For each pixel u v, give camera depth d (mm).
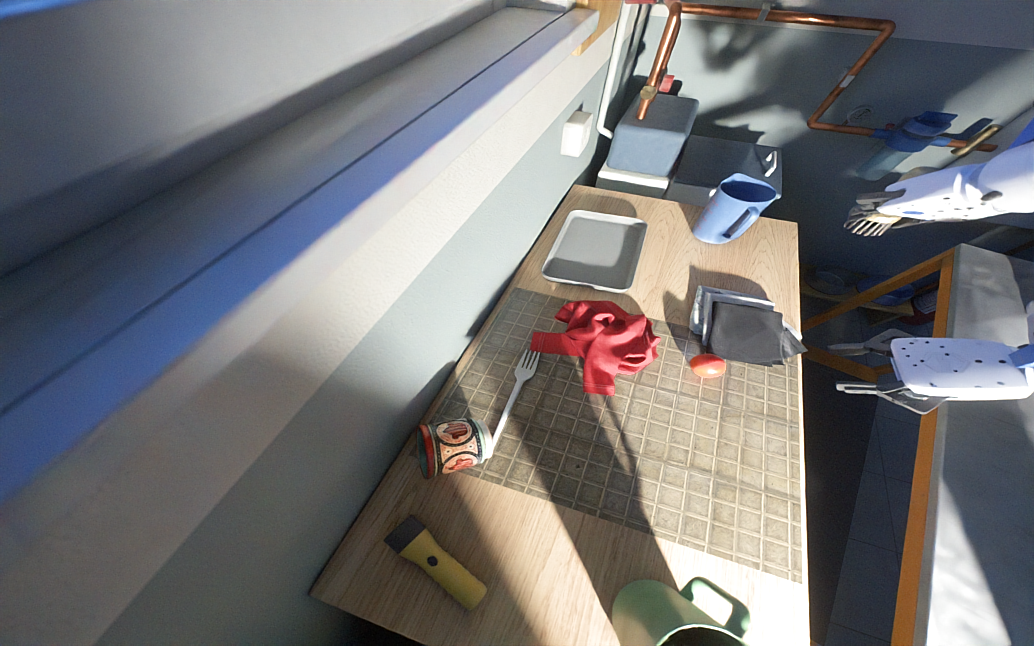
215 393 214
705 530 492
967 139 1074
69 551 174
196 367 155
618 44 774
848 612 1054
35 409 133
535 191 685
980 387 411
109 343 151
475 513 502
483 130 311
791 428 581
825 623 818
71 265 178
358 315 316
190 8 181
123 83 170
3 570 121
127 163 198
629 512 504
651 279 782
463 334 626
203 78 197
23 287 169
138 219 201
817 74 1032
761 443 565
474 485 524
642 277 785
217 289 169
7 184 151
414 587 451
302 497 351
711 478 533
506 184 525
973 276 770
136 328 155
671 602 373
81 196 187
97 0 154
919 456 571
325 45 253
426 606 440
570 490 521
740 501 514
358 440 414
